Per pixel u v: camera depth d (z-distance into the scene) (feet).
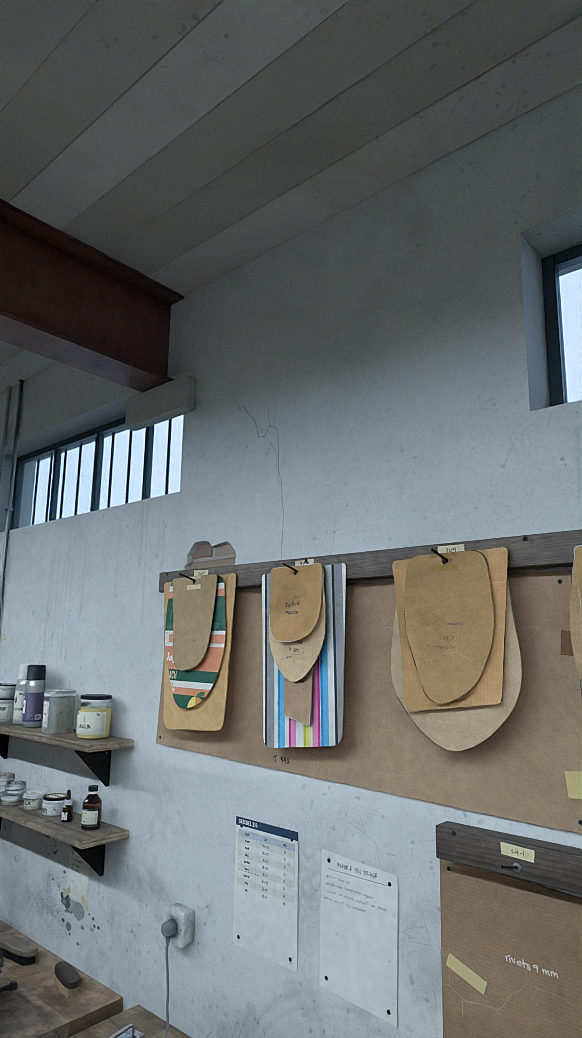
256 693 5.468
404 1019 4.207
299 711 4.875
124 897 6.245
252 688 5.508
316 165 5.141
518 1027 3.729
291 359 5.818
